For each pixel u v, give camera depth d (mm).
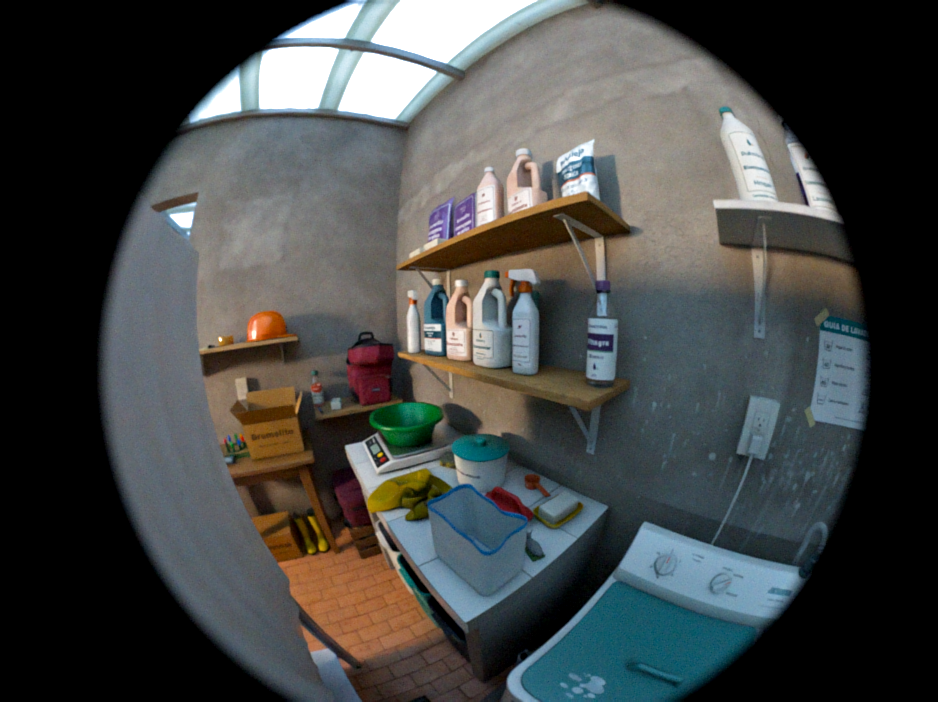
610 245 566
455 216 901
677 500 482
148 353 122
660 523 514
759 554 258
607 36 273
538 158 664
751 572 200
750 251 298
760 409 303
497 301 766
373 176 1367
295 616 305
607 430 648
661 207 435
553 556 492
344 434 1544
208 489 231
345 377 1516
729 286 358
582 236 601
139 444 82
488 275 729
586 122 499
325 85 707
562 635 303
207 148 514
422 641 715
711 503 406
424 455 923
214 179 665
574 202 401
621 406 610
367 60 613
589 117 485
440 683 492
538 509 653
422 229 1298
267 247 1058
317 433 1423
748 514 318
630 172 464
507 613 412
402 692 413
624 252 541
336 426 1504
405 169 1434
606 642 257
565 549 510
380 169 1382
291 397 1216
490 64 678
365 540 1205
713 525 391
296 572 944
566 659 240
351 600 879
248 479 864
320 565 1061
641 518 562
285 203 1055
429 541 551
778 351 284
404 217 1474
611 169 500
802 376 236
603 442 660
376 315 1592
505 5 298
